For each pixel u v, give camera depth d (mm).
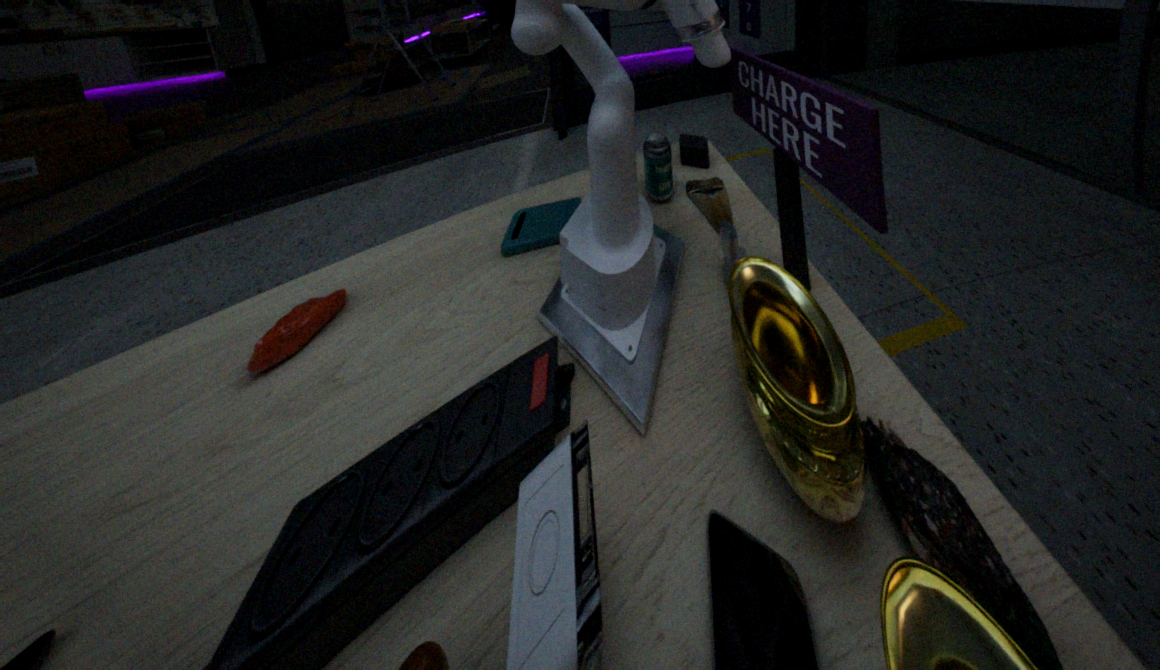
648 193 558
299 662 271
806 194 1631
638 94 2511
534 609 223
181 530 342
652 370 353
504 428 313
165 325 1460
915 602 222
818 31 3058
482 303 436
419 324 429
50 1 4841
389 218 1722
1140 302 1329
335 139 2653
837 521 277
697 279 434
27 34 4666
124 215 2178
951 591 225
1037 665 262
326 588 275
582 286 394
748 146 2002
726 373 357
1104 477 958
